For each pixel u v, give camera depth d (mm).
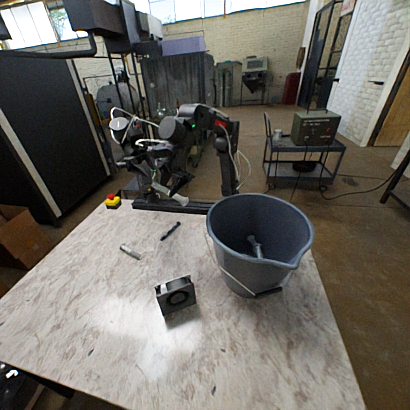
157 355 542
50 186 2154
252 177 2947
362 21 3696
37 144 1990
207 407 450
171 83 3549
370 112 3350
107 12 2837
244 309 625
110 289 726
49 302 703
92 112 2977
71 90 2362
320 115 2135
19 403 891
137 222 1049
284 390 462
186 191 2764
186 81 3479
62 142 2275
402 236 1765
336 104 4524
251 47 7648
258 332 568
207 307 640
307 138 2230
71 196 2440
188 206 1075
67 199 2383
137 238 944
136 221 1057
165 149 524
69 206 2418
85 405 1014
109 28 2897
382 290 1378
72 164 2431
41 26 8860
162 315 624
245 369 501
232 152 781
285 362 506
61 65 2213
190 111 537
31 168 1943
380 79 3157
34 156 1966
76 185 2509
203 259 805
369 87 3410
